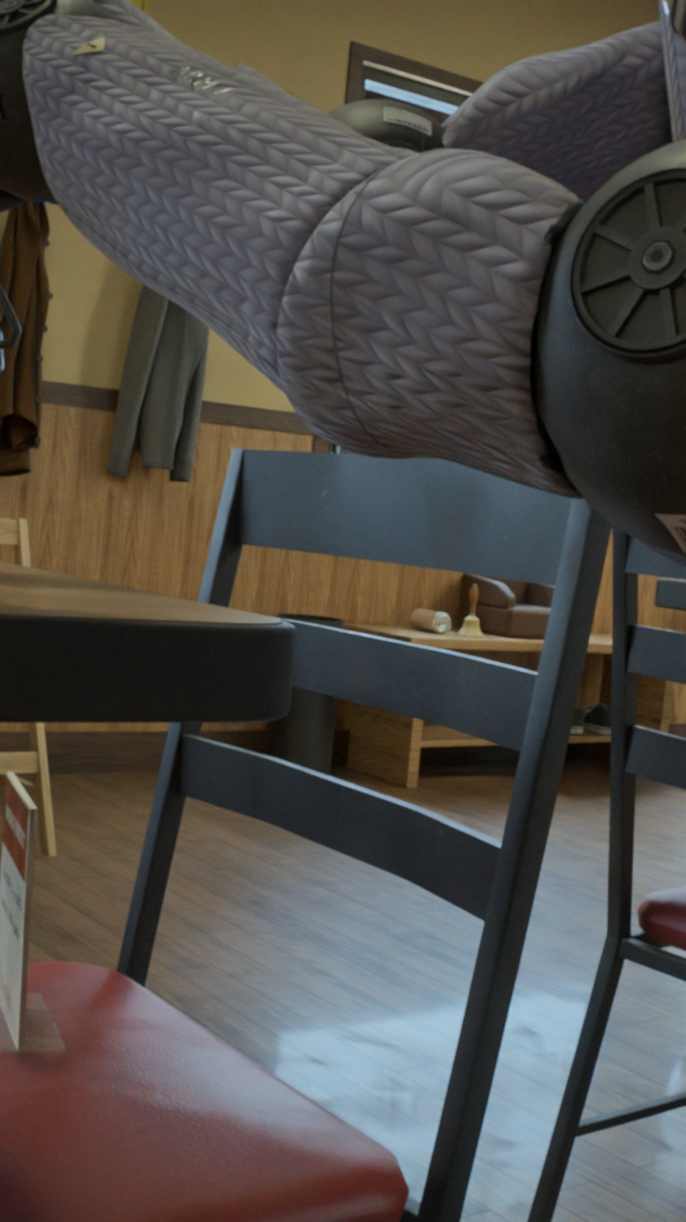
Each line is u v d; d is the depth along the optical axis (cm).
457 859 83.1
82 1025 89.4
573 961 269.7
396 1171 76.2
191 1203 69.0
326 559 451.9
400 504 95.2
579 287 27.1
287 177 34.9
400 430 33.0
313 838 96.5
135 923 108.0
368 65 444.6
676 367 25.7
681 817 424.1
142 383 396.2
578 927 294.2
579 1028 231.8
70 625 44.6
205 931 269.2
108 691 45.5
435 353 30.5
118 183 39.2
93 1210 66.8
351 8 435.7
